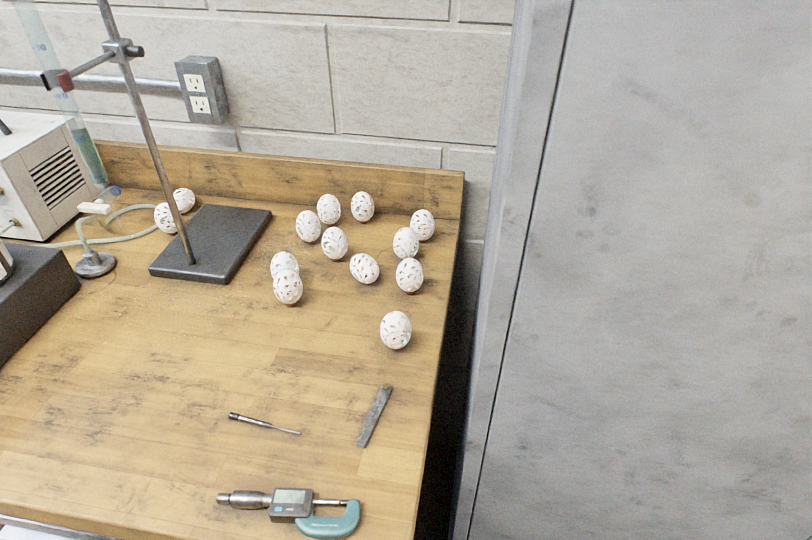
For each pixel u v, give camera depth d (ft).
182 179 3.359
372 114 2.971
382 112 2.953
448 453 5.077
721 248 1.358
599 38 1.088
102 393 2.164
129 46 2.012
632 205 1.323
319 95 2.952
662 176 1.259
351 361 2.304
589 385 1.794
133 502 1.802
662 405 1.793
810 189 1.215
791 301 1.425
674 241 1.369
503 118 2.181
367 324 2.485
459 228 3.150
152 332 2.440
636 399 1.797
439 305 2.591
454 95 2.815
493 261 1.568
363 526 1.740
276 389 2.183
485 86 2.754
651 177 1.266
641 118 1.179
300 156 3.236
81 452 1.952
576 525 2.444
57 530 2.045
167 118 3.230
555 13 1.073
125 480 1.865
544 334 1.674
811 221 1.266
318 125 3.075
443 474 4.905
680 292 1.472
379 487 1.847
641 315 1.551
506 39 2.585
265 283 2.720
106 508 1.785
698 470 1.997
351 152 3.153
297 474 1.885
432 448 5.119
